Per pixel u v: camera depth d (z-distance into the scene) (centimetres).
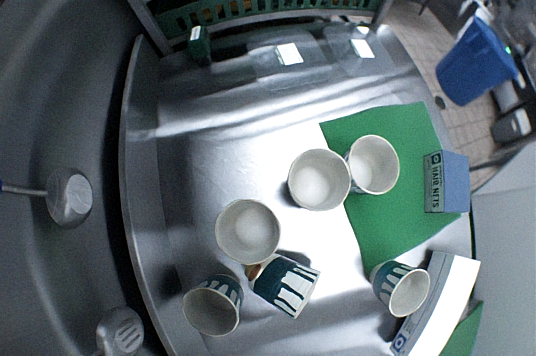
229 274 29.6
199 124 34.9
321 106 35.3
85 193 12.9
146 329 18.3
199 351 23.3
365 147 27.0
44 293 5.8
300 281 21.7
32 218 7.6
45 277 6.9
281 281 22.1
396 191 31.9
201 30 30.2
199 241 30.7
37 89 8.5
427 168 31.4
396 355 20.7
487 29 61.4
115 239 20.7
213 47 38.9
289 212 31.6
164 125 35.0
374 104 35.5
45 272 7.2
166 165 33.4
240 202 23.1
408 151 33.4
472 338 21.1
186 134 34.5
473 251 38.2
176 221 31.4
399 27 157.8
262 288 22.7
